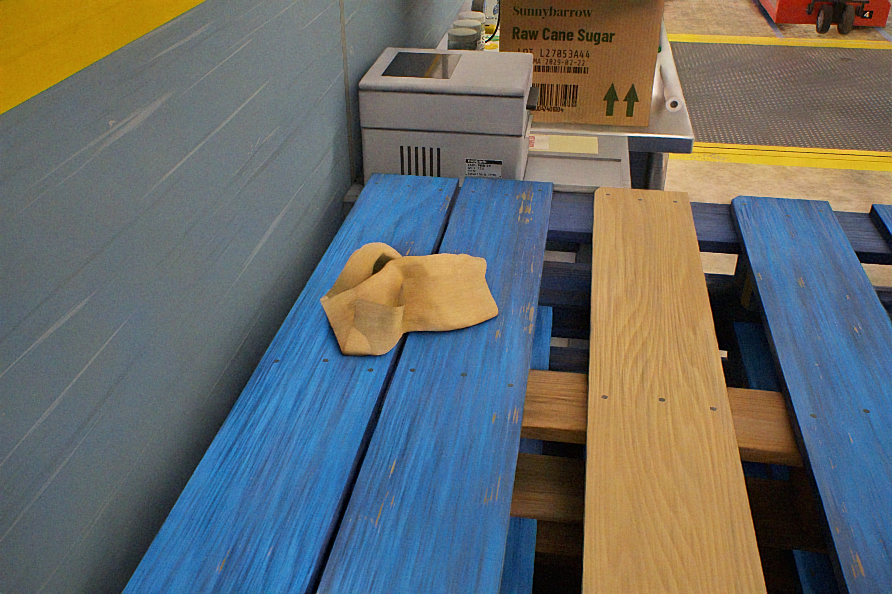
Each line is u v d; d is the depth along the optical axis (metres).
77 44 0.624
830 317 0.961
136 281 0.739
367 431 0.807
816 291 1.010
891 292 1.250
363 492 0.726
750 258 1.080
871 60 4.886
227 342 0.955
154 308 0.776
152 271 0.766
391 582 0.644
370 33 1.496
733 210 1.213
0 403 0.569
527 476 0.921
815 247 1.105
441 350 0.907
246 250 0.990
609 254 1.091
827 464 0.754
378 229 1.154
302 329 0.944
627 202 1.226
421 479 0.739
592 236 1.164
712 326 0.946
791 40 5.286
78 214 0.643
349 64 1.374
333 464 0.757
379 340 0.885
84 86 0.637
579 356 1.362
